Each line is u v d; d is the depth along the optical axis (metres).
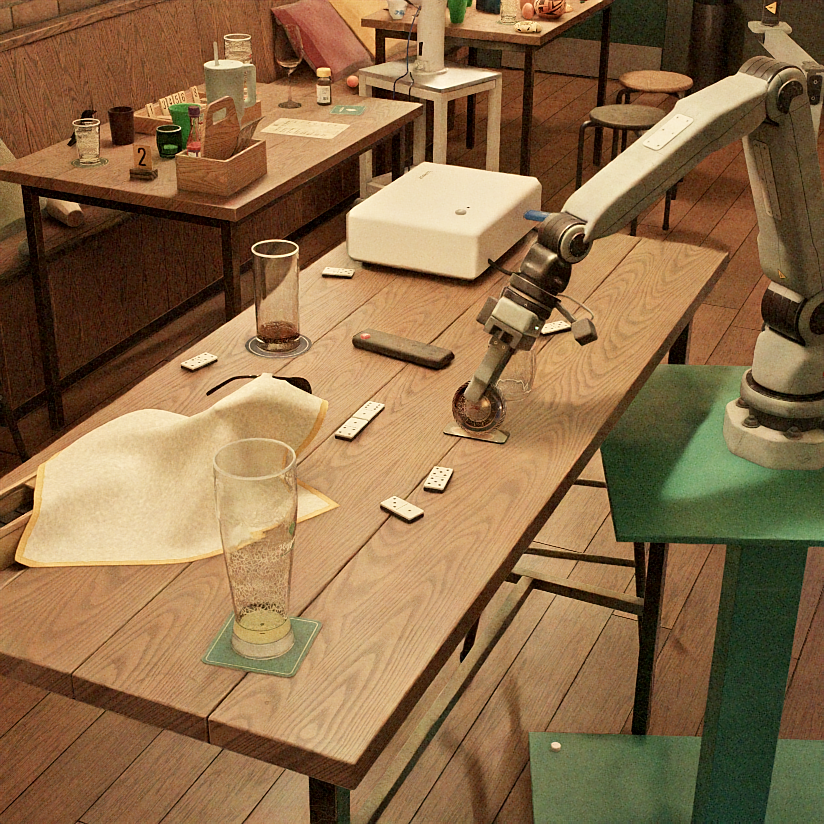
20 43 4.232
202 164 3.366
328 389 1.887
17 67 4.248
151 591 1.462
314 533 1.565
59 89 4.430
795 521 1.910
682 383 2.287
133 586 1.470
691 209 5.630
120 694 1.322
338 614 1.429
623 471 2.028
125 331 4.311
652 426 2.152
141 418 1.688
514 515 1.603
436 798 2.628
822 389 2.021
